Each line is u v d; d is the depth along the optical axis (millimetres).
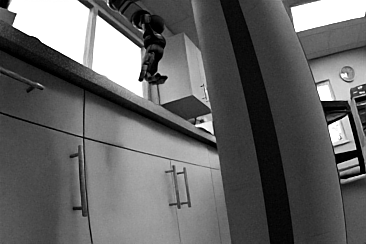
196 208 1160
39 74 532
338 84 3843
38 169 477
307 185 177
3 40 407
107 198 659
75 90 645
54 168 521
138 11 769
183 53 2392
